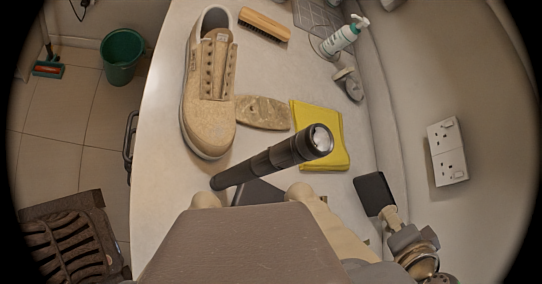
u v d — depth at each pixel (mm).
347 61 712
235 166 305
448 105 482
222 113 370
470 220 386
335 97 619
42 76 832
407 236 269
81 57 1021
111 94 1102
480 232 353
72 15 780
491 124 372
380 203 518
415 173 547
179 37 423
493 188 349
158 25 1044
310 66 602
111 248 753
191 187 364
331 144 198
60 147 866
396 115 622
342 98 635
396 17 631
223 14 399
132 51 1107
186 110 359
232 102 401
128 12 907
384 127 632
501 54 336
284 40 549
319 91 591
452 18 456
